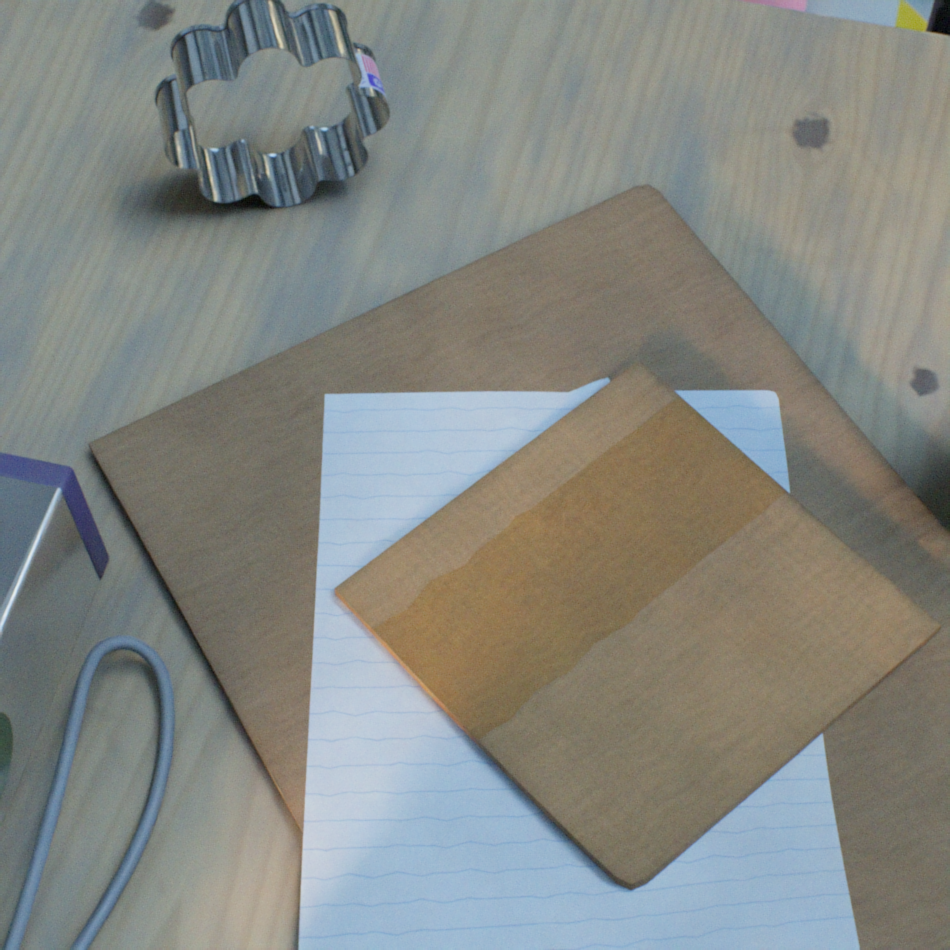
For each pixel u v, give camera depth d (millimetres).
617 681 493
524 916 456
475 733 485
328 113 626
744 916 442
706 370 557
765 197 602
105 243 595
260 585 517
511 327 567
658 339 564
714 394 552
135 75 638
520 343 564
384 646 505
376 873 468
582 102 627
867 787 473
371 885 466
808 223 595
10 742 479
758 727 483
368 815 478
